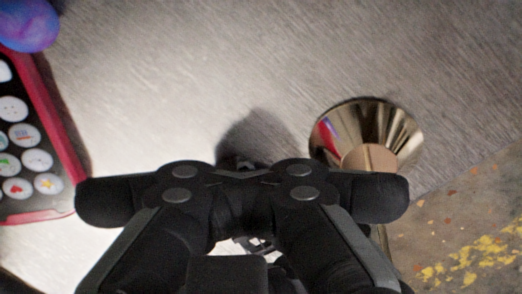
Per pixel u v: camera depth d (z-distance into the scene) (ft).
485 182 4.427
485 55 1.799
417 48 1.780
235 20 1.717
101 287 0.647
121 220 0.781
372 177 0.790
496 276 4.874
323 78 1.815
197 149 1.916
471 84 1.844
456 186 4.434
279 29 1.735
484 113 1.894
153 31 1.723
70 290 2.176
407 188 0.805
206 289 0.517
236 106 1.848
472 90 1.854
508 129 1.925
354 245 0.697
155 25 1.715
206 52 1.760
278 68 1.793
